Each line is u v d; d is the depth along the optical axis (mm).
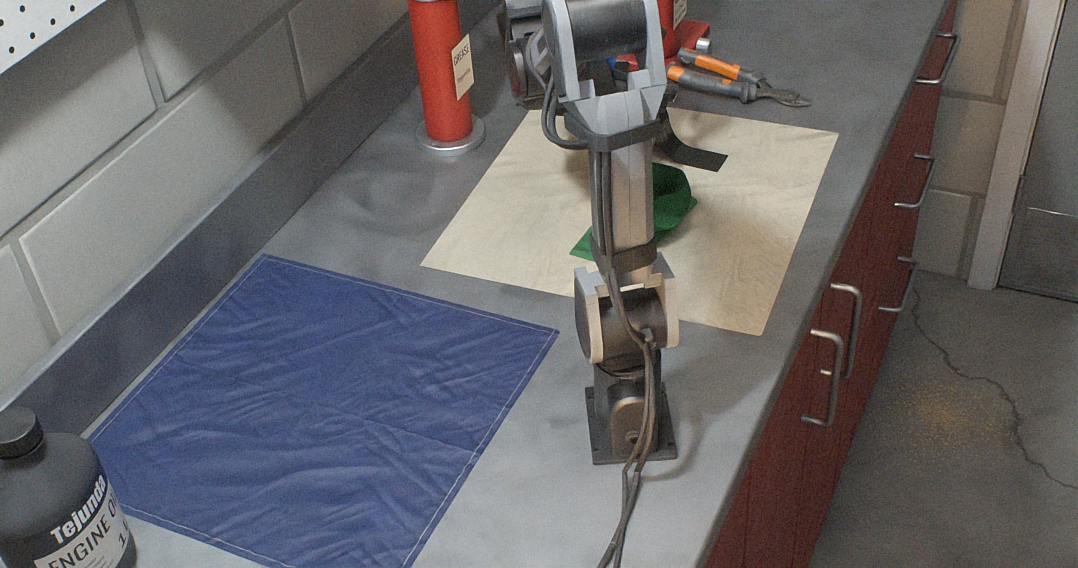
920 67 1708
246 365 1313
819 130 1567
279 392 1279
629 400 1129
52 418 1210
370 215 1501
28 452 989
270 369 1306
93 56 1178
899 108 1609
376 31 1627
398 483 1174
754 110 1613
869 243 1782
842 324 1720
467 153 1587
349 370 1296
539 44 1155
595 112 984
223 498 1176
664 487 1148
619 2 975
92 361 1243
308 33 1487
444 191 1527
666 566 1081
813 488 1858
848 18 1773
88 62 1174
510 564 1095
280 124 1480
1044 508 2205
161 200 1315
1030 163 2436
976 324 2570
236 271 1430
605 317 1110
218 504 1170
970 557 2138
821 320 1528
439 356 1303
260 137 1449
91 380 1248
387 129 1642
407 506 1152
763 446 1351
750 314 1317
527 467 1179
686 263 1388
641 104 984
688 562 1083
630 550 1097
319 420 1244
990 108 2400
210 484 1190
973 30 2316
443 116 1562
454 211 1495
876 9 1787
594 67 1369
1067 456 2290
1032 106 2348
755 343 1284
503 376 1273
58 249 1195
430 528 1130
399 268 1420
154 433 1247
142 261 1309
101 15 1175
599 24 973
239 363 1316
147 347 1316
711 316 1319
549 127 1047
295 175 1495
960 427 2361
